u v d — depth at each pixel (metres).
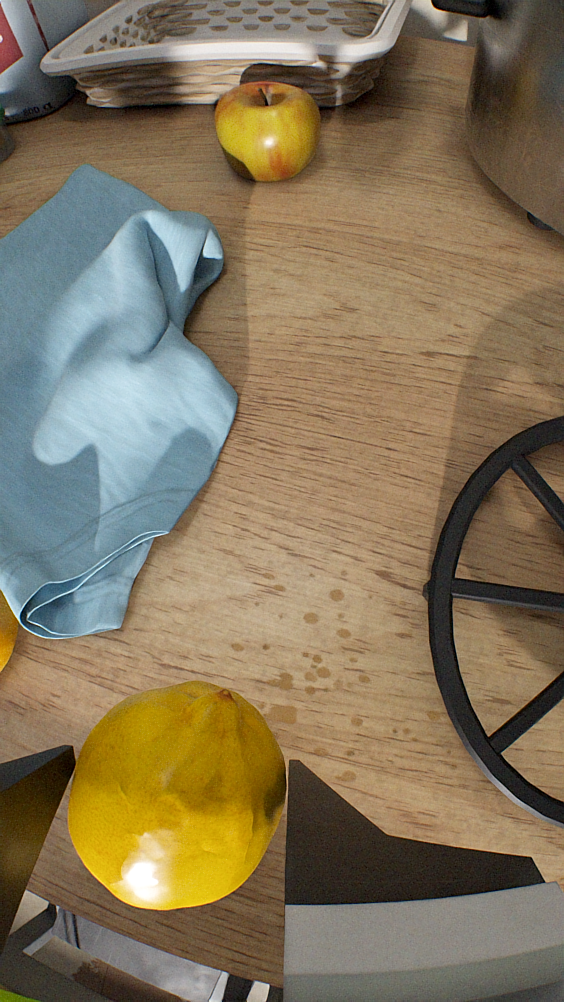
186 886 0.094
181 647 0.212
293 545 0.222
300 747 0.197
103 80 0.303
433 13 0.346
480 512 0.219
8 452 0.234
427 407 0.236
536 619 0.204
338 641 0.208
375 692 0.201
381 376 0.242
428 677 0.201
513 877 0.058
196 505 0.230
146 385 0.224
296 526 0.224
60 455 0.224
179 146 0.315
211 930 0.176
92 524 0.226
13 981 0.162
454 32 0.362
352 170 0.291
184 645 0.213
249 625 0.213
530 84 0.183
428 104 0.316
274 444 0.236
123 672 0.211
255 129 0.251
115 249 0.237
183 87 0.307
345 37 0.358
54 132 0.344
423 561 0.215
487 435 0.230
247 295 0.263
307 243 0.272
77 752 0.202
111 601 0.207
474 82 0.230
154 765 0.093
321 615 0.212
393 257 0.265
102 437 0.230
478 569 0.212
